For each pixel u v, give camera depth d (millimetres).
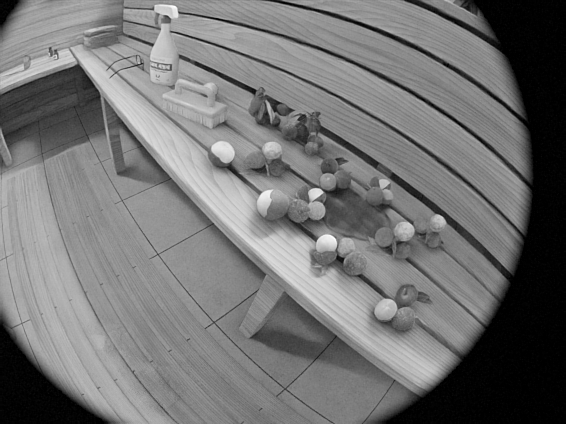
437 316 281
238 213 414
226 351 592
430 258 377
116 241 803
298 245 380
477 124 343
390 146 528
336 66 551
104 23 1282
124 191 992
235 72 814
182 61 982
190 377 507
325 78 588
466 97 343
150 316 630
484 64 281
